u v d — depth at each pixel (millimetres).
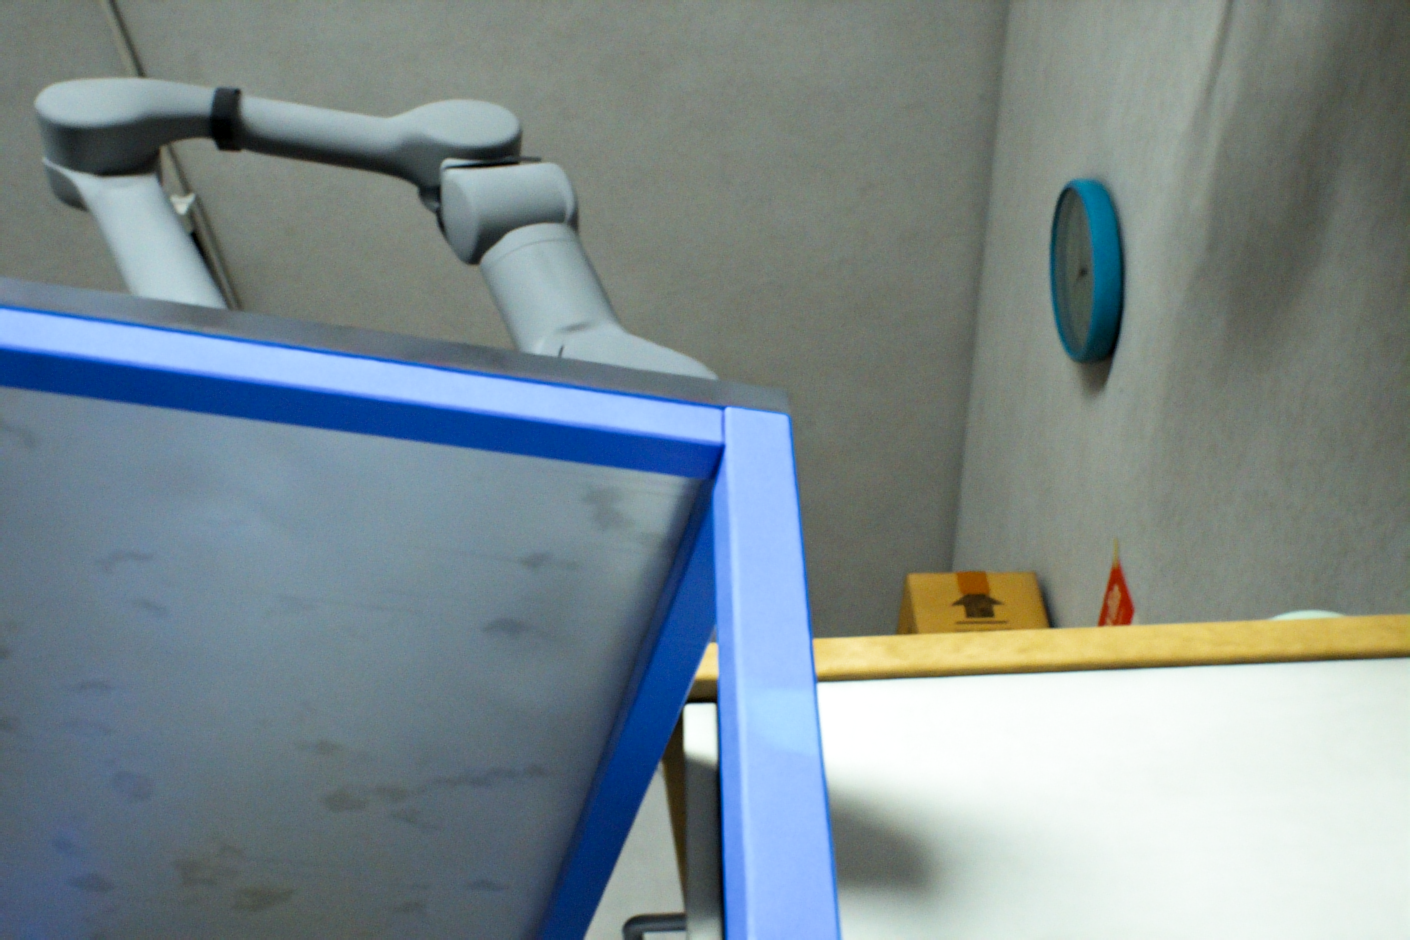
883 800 687
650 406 530
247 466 559
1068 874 653
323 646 645
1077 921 635
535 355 536
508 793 740
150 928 844
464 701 679
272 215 2756
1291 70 1253
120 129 898
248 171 2682
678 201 2750
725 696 453
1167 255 1642
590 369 537
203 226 2742
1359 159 1128
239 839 770
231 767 717
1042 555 2448
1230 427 1464
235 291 2891
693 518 572
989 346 2847
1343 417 1187
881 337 3012
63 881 800
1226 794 681
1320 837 661
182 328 508
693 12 2462
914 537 3487
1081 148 2012
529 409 515
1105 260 1816
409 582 613
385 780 729
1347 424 1180
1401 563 1096
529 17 2464
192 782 727
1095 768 695
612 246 2825
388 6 2444
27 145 2632
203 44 2490
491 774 727
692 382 544
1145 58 1683
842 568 3569
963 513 3323
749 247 2833
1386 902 635
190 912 830
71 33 2470
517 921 846
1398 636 737
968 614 2360
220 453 554
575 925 802
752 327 2986
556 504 578
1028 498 2541
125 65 2495
